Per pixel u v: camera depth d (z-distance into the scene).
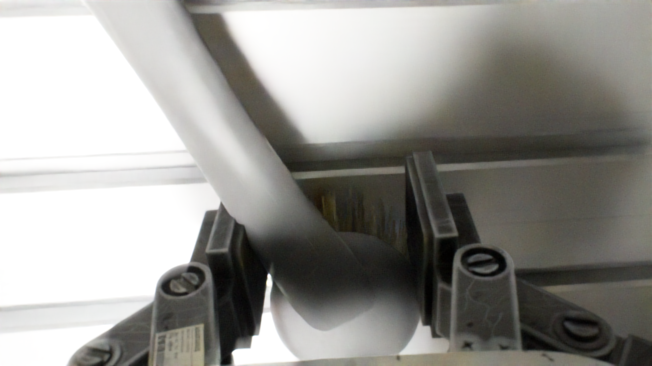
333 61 0.153
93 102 0.151
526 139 0.182
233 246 0.123
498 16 0.153
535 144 0.183
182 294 0.114
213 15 0.145
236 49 0.149
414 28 0.152
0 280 0.170
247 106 0.156
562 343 0.101
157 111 0.154
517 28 0.155
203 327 0.104
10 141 0.153
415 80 0.158
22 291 0.172
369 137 0.164
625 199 0.182
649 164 0.177
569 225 0.183
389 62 0.155
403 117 0.162
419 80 0.158
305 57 0.152
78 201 0.162
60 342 0.181
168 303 0.110
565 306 0.108
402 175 0.170
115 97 0.151
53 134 0.154
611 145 0.185
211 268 0.122
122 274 0.174
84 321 0.181
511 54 0.158
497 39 0.156
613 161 0.175
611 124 0.170
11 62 0.145
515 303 0.103
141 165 0.172
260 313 0.141
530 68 0.160
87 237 0.167
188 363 0.097
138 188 0.163
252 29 0.148
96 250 0.169
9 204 0.161
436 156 0.178
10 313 0.185
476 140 0.181
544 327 0.105
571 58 0.160
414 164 0.145
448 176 0.171
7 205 0.161
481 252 0.118
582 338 0.100
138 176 0.166
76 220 0.165
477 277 0.109
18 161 0.168
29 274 0.170
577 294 0.195
